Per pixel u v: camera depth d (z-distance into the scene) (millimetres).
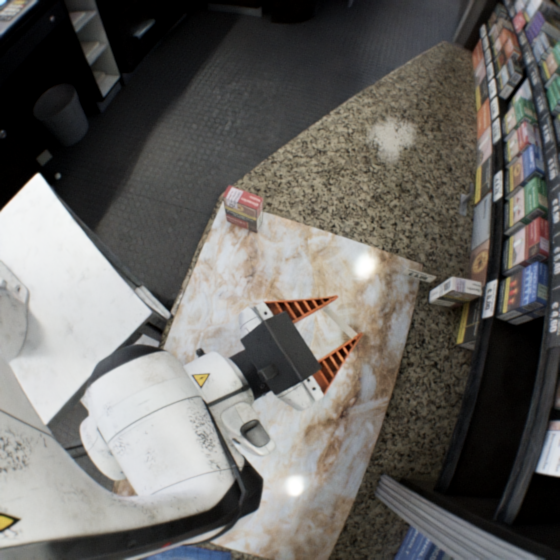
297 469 517
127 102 1704
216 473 240
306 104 1728
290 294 597
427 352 581
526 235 442
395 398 558
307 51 1861
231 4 1847
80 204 1522
